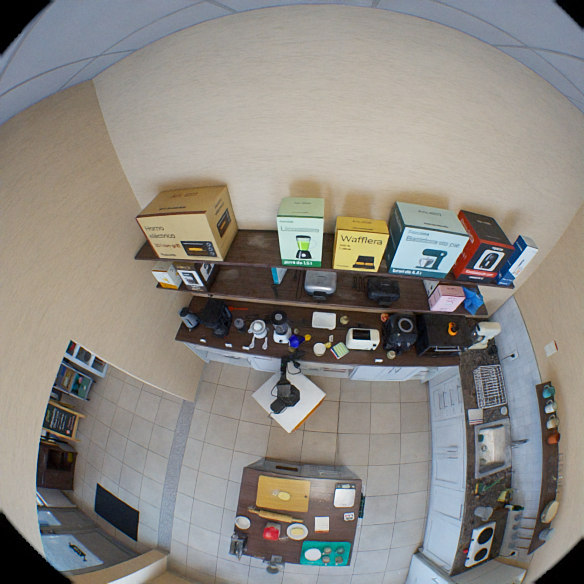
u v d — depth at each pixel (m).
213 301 1.971
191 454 2.010
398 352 1.874
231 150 1.086
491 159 0.858
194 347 2.400
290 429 1.614
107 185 1.057
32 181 0.485
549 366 1.058
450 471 1.416
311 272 1.638
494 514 0.747
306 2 0.422
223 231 1.314
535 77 0.358
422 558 0.903
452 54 0.499
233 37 0.578
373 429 2.234
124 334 1.367
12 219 0.414
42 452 0.938
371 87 0.748
